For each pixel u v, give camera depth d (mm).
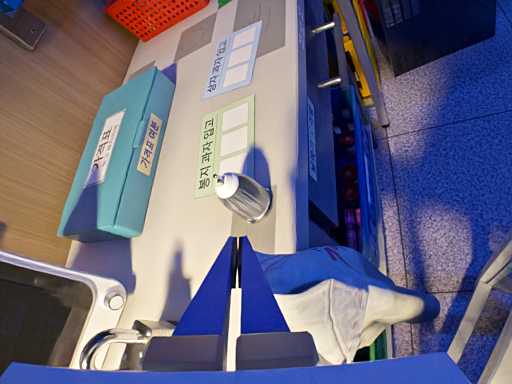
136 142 362
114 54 573
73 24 496
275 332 80
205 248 295
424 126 1100
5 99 385
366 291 254
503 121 947
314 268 215
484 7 947
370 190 871
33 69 426
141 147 376
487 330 766
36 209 408
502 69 1008
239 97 360
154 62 536
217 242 290
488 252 840
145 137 384
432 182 1010
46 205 422
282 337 74
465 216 913
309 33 436
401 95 1201
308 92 373
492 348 741
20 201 390
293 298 165
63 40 476
